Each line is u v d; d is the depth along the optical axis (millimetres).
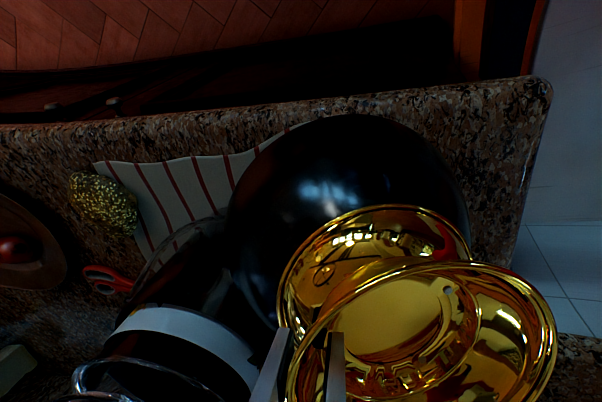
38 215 589
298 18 1145
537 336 168
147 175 488
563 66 415
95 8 1275
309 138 229
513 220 410
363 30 1051
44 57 1431
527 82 337
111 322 746
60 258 613
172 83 928
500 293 167
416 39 892
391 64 705
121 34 1304
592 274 613
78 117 749
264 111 408
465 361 197
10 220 599
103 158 488
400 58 737
